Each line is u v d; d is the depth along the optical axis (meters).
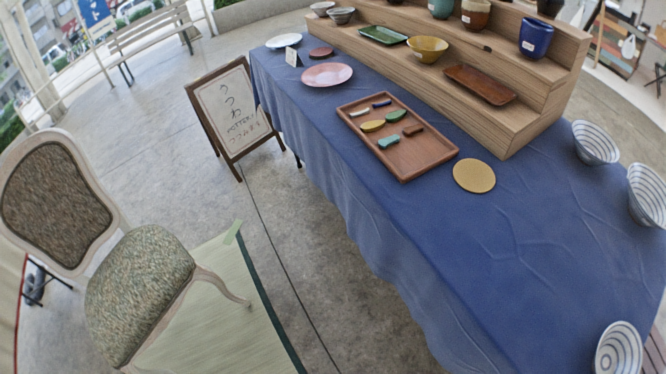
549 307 0.308
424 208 0.452
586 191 0.428
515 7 0.477
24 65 1.997
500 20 0.526
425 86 0.616
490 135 0.502
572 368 0.238
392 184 0.492
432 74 0.582
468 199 0.454
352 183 0.546
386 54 0.680
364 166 0.528
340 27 0.856
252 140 1.466
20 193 0.402
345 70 0.767
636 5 1.545
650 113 1.675
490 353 0.308
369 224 0.542
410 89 0.675
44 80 2.633
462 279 0.363
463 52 0.576
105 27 2.599
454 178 0.483
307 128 0.675
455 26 0.587
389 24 0.764
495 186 0.465
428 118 0.610
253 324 0.977
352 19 0.914
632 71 1.950
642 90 2.000
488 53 0.513
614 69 2.203
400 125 0.590
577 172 0.463
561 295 0.314
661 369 0.278
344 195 0.640
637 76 2.269
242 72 1.288
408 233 0.425
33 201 0.447
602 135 0.461
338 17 0.836
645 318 0.234
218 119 1.293
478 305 0.334
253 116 1.420
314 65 0.847
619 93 1.909
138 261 0.644
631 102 1.799
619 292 0.284
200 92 1.180
